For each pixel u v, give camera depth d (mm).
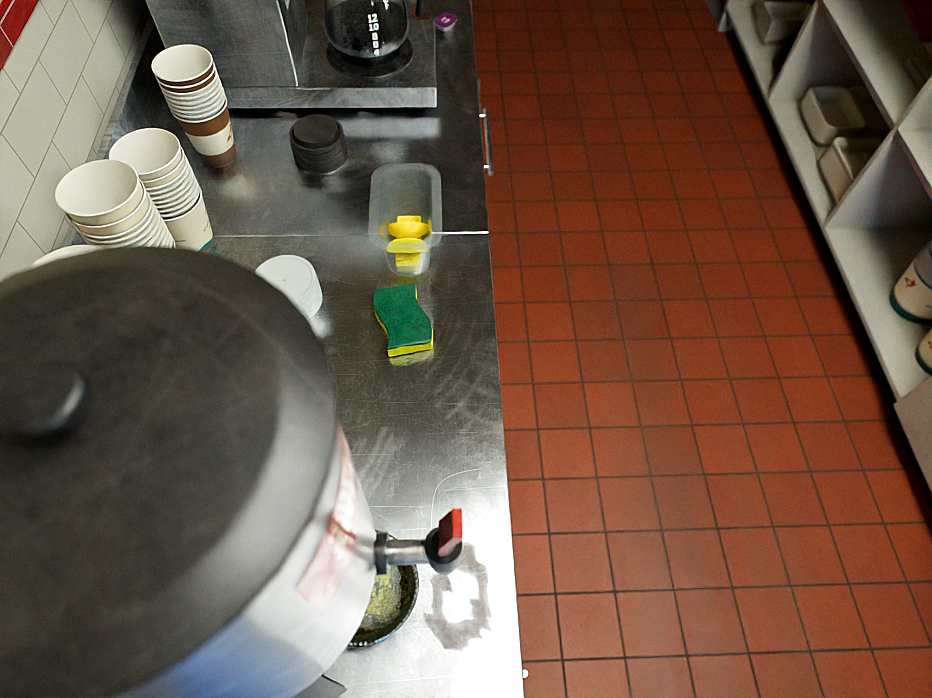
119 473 308
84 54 1000
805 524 1722
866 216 2092
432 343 920
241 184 1100
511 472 1782
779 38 2609
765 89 2509
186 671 320
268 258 1015
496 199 2332
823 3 2116
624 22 2933
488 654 722
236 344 352
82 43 995
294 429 331
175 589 287
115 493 303
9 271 814
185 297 368
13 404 292
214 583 292
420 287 991
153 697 335
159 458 313
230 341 353
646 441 1840
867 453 1834
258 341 355
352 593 492
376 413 876
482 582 762
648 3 3018
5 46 806
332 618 463
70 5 966
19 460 309
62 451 311
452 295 985
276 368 346
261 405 333
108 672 275
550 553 1667
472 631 734
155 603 283
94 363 338
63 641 275
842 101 2355
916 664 1548
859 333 2052
